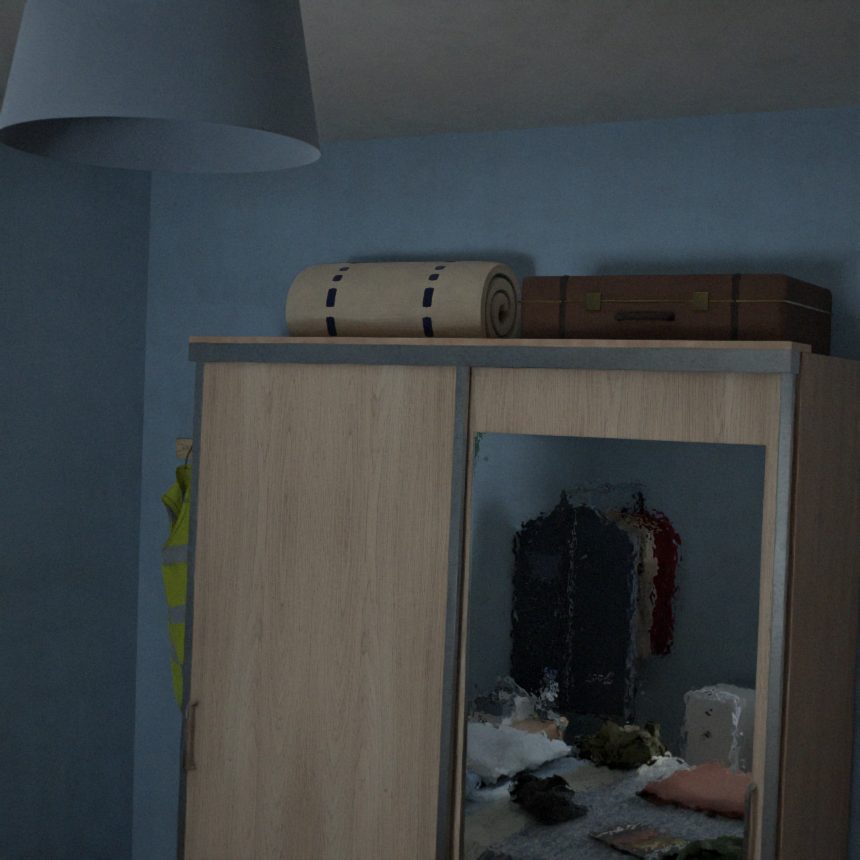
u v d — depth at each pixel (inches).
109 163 62.54
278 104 53.65
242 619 137.51
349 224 161.21
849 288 133.31
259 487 136.78
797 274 135.78
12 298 157.35
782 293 119.52
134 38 51.35
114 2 51.62
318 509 133.34
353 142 160.95
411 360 128.01
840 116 133.69
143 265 175.26
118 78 51.11
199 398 140.53
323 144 162.99
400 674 128.57
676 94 131.27
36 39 52.95
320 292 145.51
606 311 127.08
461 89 132.53
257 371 137.15
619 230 144.89
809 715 119.47
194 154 63.31
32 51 52.99
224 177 170.10
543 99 135.62
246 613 137.29
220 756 138.56
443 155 155.14
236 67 52.41
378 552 129.97
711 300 122.34
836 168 133.90
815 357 116.62
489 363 124.08
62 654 165.98
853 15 102.73
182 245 173.29
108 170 169.36
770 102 133.04
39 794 163.55
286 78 54.28
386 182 158.76
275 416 135.99
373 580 130.18
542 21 107.86
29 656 161.53
